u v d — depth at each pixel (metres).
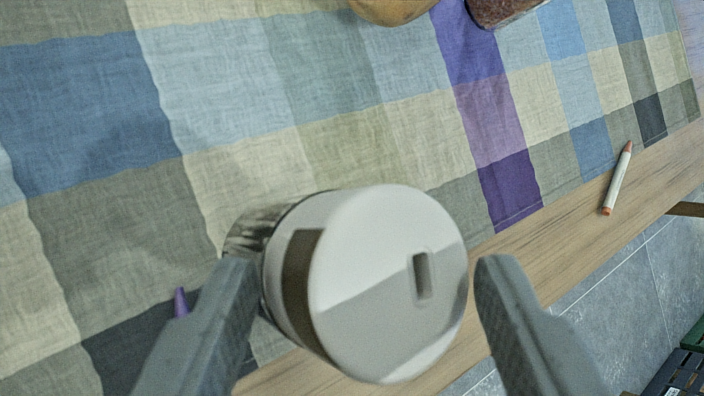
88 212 0.168
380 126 0.246
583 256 0.341
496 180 0.293
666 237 1.959
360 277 0.103
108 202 0.172
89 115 0.171
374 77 0.247
